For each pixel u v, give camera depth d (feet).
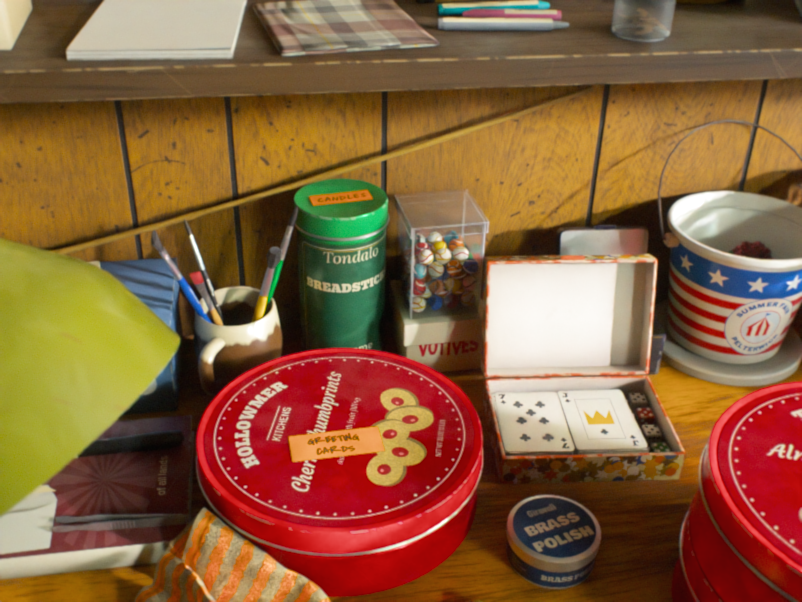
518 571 2.436
